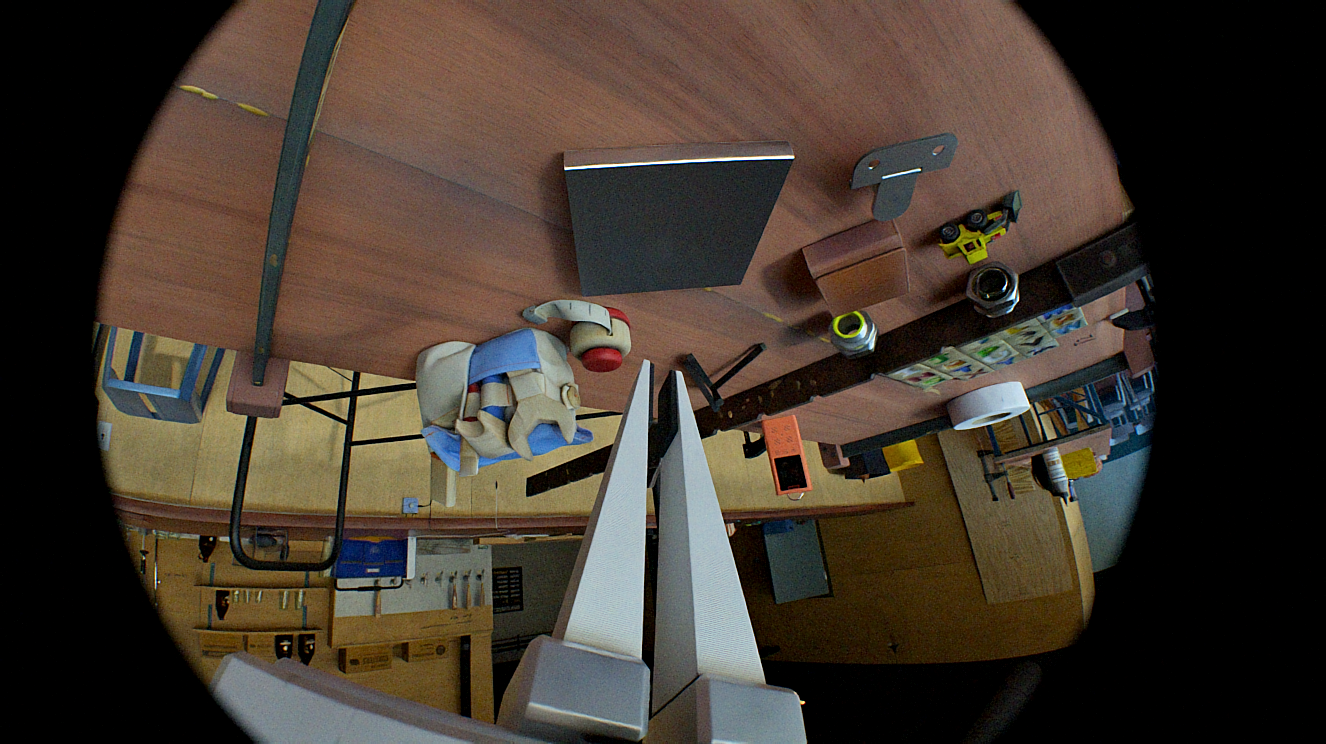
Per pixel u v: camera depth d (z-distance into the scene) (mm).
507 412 438
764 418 895
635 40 215
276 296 324
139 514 1386
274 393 460
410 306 412
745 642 78
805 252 382
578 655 64
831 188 324
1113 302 550
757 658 75
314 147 246
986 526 5090
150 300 347
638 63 226
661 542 110
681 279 382
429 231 325
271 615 3208
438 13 191
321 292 376
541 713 56
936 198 340
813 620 6590
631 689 62
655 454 840
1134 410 5642
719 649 75
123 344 1582
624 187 282
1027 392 920
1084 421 4524
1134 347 745
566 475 1068
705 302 458
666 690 78
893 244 350
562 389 454
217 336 417
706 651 74
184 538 3003
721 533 98
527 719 56
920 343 534
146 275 317
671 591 93
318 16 153
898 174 282
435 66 215
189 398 1303
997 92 248
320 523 1796
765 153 270
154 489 1512
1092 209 356
